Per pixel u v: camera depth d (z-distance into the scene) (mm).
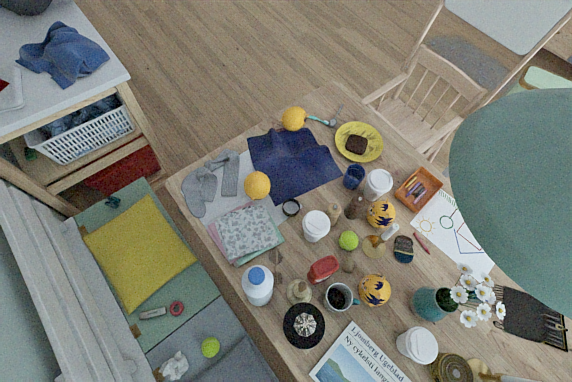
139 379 1107
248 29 2683
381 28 2789
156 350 1150
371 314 979
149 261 1253
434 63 1396
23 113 1066
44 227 1129
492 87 2518
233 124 2202
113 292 1234
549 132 370
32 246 940
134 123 1532
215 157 1213
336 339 940
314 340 851
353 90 2418
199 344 1166
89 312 1009
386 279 1032
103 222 1363
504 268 382
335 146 1268
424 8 2962
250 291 788
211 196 1129
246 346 1146
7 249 939
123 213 1356
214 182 1155
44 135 1450
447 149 2206
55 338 773
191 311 1218
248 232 1062
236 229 1065
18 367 707
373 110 1419
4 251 920
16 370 697
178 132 2145
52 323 793
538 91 453
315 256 1055
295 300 968
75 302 963
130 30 2594
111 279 1225
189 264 1280
